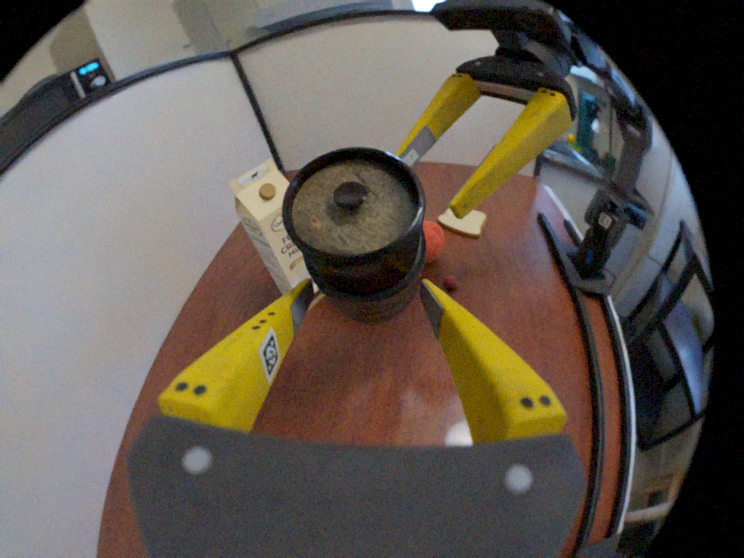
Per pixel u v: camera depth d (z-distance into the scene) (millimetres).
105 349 396
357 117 641
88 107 198
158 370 499
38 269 234
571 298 319
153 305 507
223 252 673
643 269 468
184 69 355
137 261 448
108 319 399
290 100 629
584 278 296
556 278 352
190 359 489
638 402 438
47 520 172
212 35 559
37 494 177
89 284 347
